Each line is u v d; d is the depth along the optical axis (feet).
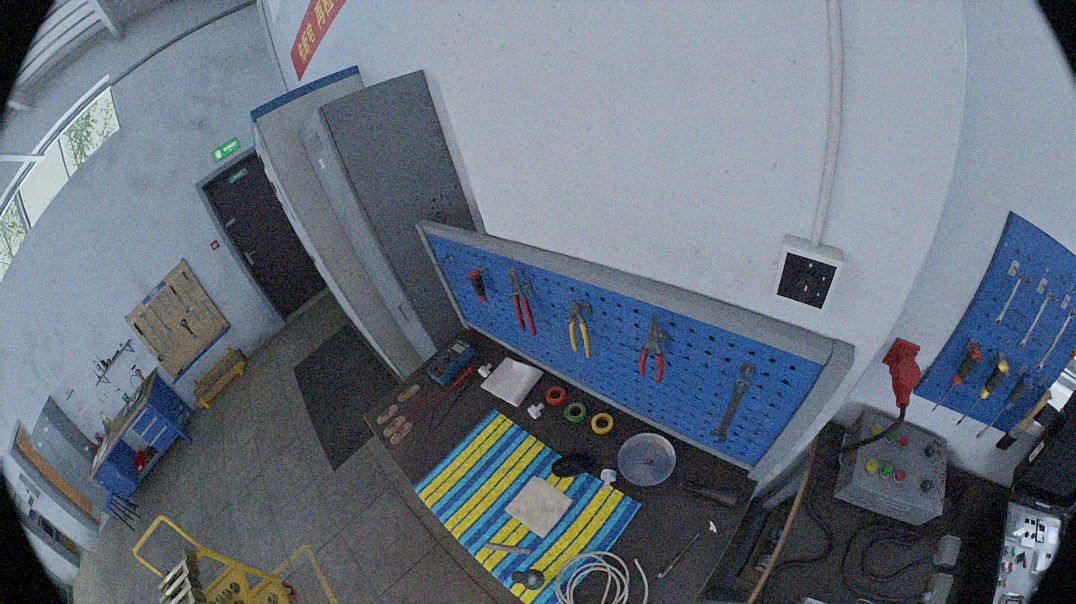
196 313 7.668
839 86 0.639
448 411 3.381
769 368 1.487
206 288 7.958
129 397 4.939
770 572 1.454
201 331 7.927
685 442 2.560
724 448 2.175
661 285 1.792
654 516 2.127
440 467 2.835
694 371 1.926
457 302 4.073
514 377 3.568
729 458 2.177
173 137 5.316
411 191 3.568
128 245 4.819
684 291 1.711
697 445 2.378
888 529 1.171
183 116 5.345
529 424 3.080
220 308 8.575
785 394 1.489
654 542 1.959
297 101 3.422
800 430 1.488
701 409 2.099
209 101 5.970
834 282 0.995
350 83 3.937
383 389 7.306
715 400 1.941
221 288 8.484
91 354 3.516
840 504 1.593
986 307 0.719
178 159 5.786
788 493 2.731
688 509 2.092
